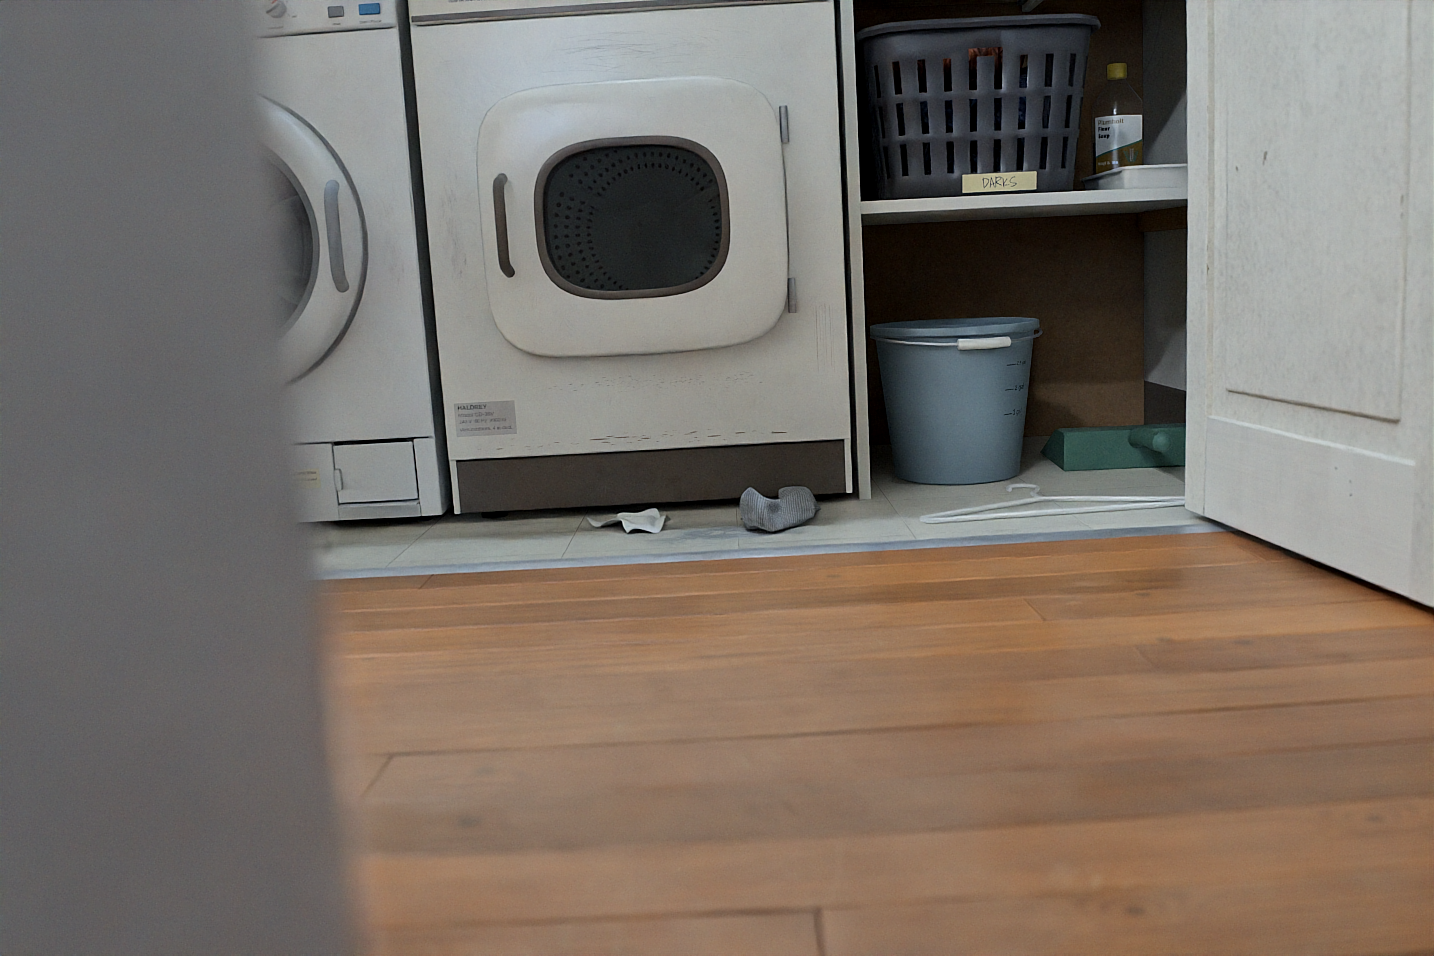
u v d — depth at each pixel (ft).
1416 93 3.396
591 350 5.433
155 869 0.264
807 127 5.368
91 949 0.235
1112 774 2.593
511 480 5.674
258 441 0.361
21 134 0.223
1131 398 7.434
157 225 0.283
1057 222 7.242
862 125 6.211
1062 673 3.247
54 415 0.233
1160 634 3.523
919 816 2.454
